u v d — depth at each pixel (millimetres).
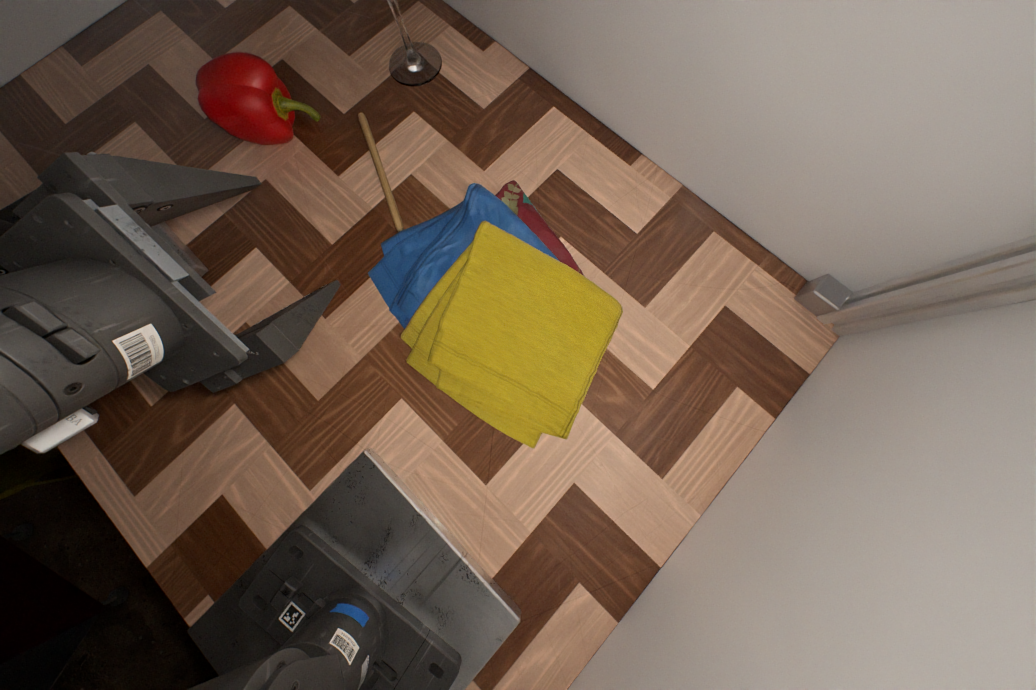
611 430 319
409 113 391
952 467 174
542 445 317
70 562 1032
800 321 338
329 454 317
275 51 411
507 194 353
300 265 355
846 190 258
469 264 317
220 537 304
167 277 168
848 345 313
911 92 195
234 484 313
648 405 323
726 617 213
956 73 178
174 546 303
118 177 163
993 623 126
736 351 333
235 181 220
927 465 184
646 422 320
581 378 316
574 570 296
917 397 219
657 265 351
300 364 335
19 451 775
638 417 321
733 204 341
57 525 1053
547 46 360
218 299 349
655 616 260
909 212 240
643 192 368
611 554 298
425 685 259
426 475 313
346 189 372
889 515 181
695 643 217
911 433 205
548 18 333
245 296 349
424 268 329
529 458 315
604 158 377
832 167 253
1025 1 150
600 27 301
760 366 330
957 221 224
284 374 333
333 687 198
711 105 283
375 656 253
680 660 217
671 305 343
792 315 339
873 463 210
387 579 282
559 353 315
